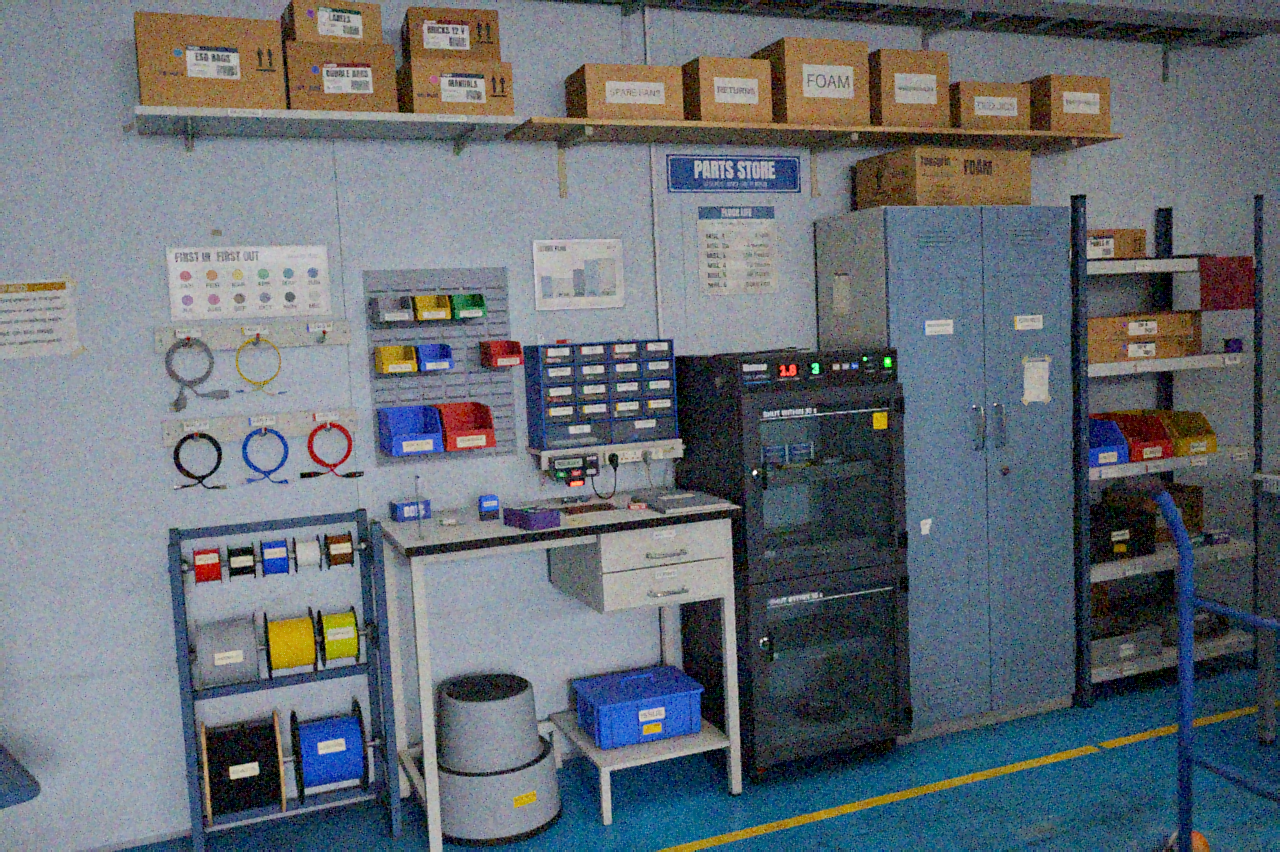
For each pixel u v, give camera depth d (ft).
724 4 12.240
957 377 12.167
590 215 12.021
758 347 12.912
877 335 12.000
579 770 11.991
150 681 10.630
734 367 10.888
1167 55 14.996
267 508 10.937
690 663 12.441
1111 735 12.264
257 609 10.963
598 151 12.009
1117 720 12.694
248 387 10.797
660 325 12.345
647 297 12.338
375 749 11.310
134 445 10.443
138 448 10.458
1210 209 15.497
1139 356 13.256
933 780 11.312
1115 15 13.617
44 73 9.963
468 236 11.527
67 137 10.066
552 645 12.174
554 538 10.089
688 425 11.995
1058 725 12.627
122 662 10.525
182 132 10.293
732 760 11.101
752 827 10.458
